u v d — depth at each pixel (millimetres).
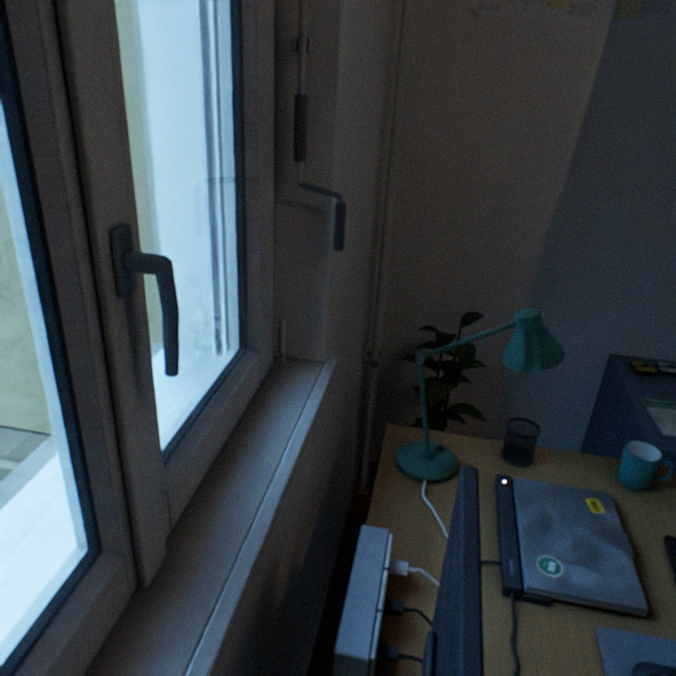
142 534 723
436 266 2192
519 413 2396
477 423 2454
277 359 1351
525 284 2157
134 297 626
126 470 673
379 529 1150
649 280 2066
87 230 551
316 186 1149
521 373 2316
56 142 498
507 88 1889
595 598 1105
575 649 1045
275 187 1197
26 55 464
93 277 571
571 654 1036
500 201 2046
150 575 763
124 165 599
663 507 1387
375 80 1560
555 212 2027
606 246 2044
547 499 1342
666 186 1925
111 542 702
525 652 1034
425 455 1459
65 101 496
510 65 1859
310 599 1652
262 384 1251
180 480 858
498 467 1487
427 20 1848
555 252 2086
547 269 2118
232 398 1047
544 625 1085
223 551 844
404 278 2237
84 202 541
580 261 2083
